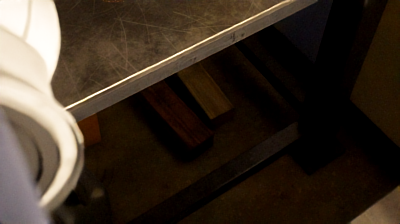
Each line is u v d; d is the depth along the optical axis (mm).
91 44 769
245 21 804
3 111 209
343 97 1434
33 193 120
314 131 1533
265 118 1732
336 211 1515
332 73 1351
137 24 797
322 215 1507
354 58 1306
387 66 1458
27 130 222
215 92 1718
